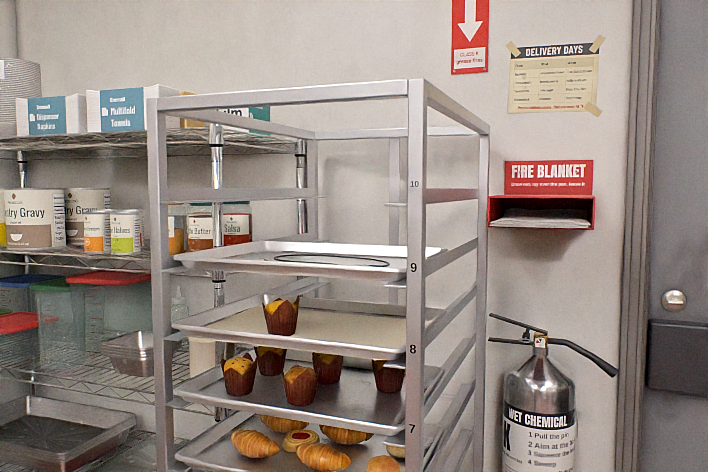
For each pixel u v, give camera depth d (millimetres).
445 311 1164
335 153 1703
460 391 1478
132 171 1997
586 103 1436
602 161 1433
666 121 1466
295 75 1733
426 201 956
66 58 2070
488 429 1594
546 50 1461
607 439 1479
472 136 1549
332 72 1687
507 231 1533
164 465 1071
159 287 1043
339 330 1092
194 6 1849
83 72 2045
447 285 1606
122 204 2025
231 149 1838
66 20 2057
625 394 1436
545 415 1348
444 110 1003
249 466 1076
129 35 1956
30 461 1749
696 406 1490
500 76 1509
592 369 1480
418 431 876
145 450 1883
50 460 1687
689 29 1432
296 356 1317
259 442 1096
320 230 1741
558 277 1494
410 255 859
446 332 1618
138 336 1676
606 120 1422
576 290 1479
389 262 1135
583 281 1471
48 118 1556
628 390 1437
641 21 1364
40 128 1569
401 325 1132
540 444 1356
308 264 942
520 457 1383
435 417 1649
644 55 1367
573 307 1485
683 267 1477
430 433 1207
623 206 1423
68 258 2143
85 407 2039
